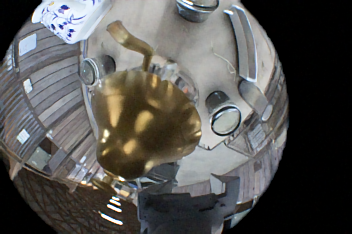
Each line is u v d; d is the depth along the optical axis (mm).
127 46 88
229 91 186
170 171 1452
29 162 560
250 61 72
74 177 2203
